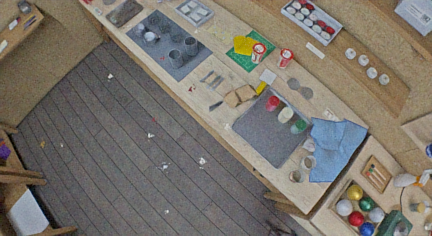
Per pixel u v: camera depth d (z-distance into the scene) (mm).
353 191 947
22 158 1937
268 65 1186
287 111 1019
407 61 651
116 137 2001
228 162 1927
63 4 1616
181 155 1948
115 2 1351
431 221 940
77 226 1751
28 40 1569
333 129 1066
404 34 439
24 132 2021
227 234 1749
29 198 1532
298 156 1042
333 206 999
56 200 1820
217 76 1166
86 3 1359
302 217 1184
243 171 1902
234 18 1283
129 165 1924
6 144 1779
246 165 1701
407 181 917
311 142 1011
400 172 1036
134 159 1941
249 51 1196
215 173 1900
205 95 1138
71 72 2218
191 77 1169
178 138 1995
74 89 2158
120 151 1962
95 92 2139
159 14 1298
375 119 1003
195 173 1902
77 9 1768
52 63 1953
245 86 1124
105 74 2197
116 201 1831
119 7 1311
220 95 1138
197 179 1887
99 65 2231
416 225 941
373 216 915
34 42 1631
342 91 1071
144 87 2144
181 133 2006
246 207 1813
